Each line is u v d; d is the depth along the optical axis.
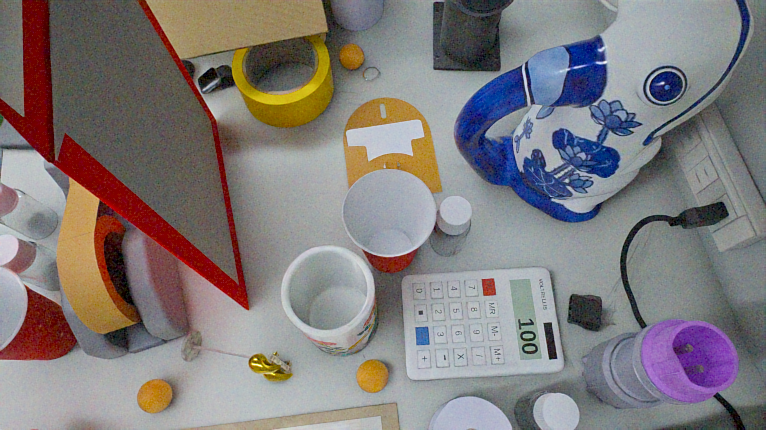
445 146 0.587
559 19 0.650
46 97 0.234
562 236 0.546
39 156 0.590
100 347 0.461
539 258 0.537
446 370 0.485
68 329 0.492
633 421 0.479
